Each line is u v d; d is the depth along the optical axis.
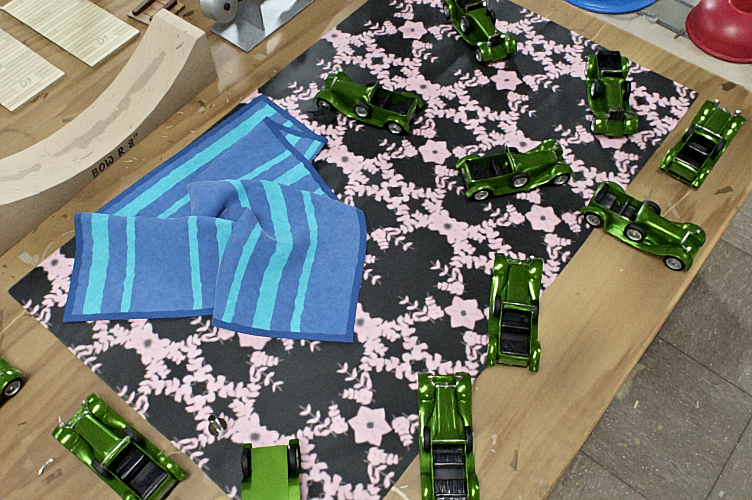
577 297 0.586
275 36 0.758
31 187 0.613
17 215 0.604
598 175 0.652
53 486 0.508
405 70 0.727
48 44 0.755
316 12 0.778
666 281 0.593
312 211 0.628
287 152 0.665
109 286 0.593
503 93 0.708
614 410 1.353
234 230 0.579
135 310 0.580
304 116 0.695
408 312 0.578
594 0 0.795
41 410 0.538
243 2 0.743
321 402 0.538
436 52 0.741
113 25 0.764
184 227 0.597
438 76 0.722
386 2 0.784
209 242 0.596
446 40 0.750
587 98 0.704
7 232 0.604
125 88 0.685
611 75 0.693
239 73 0.729
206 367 0.554
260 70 0.731
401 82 0.718
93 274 0.599
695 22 0.768
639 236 0.599
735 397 1.364
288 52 0.745
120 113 0.675
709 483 1.278
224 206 0.620
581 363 0.554
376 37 0.754
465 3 0.755
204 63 0.696
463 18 0.730
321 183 0.646
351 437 0.524
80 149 0.654
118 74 0.730
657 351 1.417
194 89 0.705
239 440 0.523
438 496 0.475
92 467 0.507
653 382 1.382
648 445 1.316
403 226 0.624
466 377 0.524
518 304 0.540
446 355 0.558
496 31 0.708
